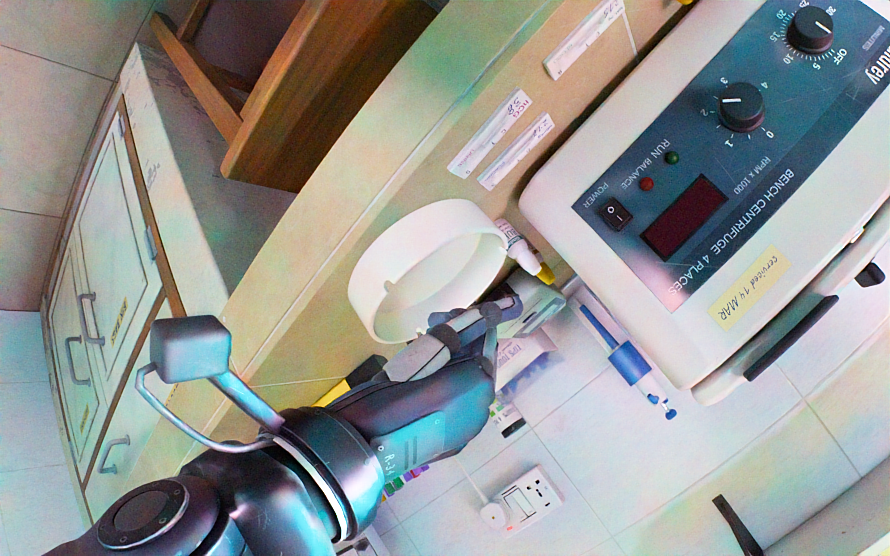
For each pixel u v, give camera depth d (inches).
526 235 17.55
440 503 35.55
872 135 7.81
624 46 11.10
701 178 10.31
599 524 28.37
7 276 36.76
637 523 26.93
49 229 36.91
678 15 11.18
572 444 30.01
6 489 28.55
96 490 28.81
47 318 39.51
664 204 10.89
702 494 24.80
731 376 10.39
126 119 28.15
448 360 8.69
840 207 8.36
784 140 9.12
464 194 12.68
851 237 8.33
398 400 7.81
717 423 24.78
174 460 16.76
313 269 12.34
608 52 10.95
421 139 10.57
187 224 20.62
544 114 11.50
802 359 22.10
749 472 23.30
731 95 9.36
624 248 11.46
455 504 34.78
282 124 19.74
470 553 33.69
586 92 11.96
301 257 12.65
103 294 27.75
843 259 8.86
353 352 16.72
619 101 11.64
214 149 26.41
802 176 8.88
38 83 26.85
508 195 14.19
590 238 12.08
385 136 11.19
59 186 34.62
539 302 20.25
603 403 29.05
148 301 22.85
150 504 5.11
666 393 26.77
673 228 10.70
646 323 11.27
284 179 22.49
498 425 29.28
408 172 10.70
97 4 25.61
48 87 27.68
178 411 16.55
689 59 10.50
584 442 29.56
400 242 11.54
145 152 24.97
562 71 10.29
